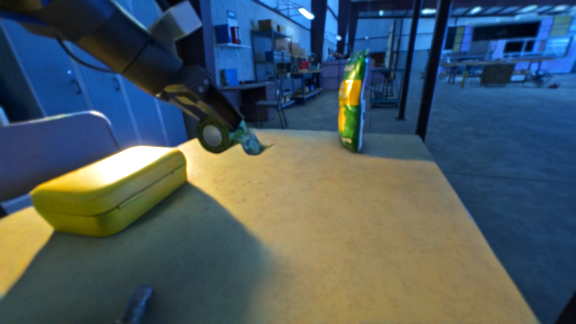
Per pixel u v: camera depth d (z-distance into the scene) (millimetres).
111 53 210
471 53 16867
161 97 293
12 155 622
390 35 5640
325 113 5027
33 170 658
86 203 298
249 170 525
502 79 8196
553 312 889
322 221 337
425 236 297
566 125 3259
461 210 345
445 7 2009
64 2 174
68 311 224
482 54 16677
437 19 2061
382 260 264
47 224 364
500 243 1235
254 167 540
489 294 220
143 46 235
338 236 305
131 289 244
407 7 19600
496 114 4123
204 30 2844
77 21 186
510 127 3303
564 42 14632
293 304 220
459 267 250
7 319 220
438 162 2274
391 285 234
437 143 2807
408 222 325
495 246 1217
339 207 368
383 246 284
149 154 440
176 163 442
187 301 228
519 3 17247
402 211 350
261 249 290
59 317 219
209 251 291
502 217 1437
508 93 6535
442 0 1998
